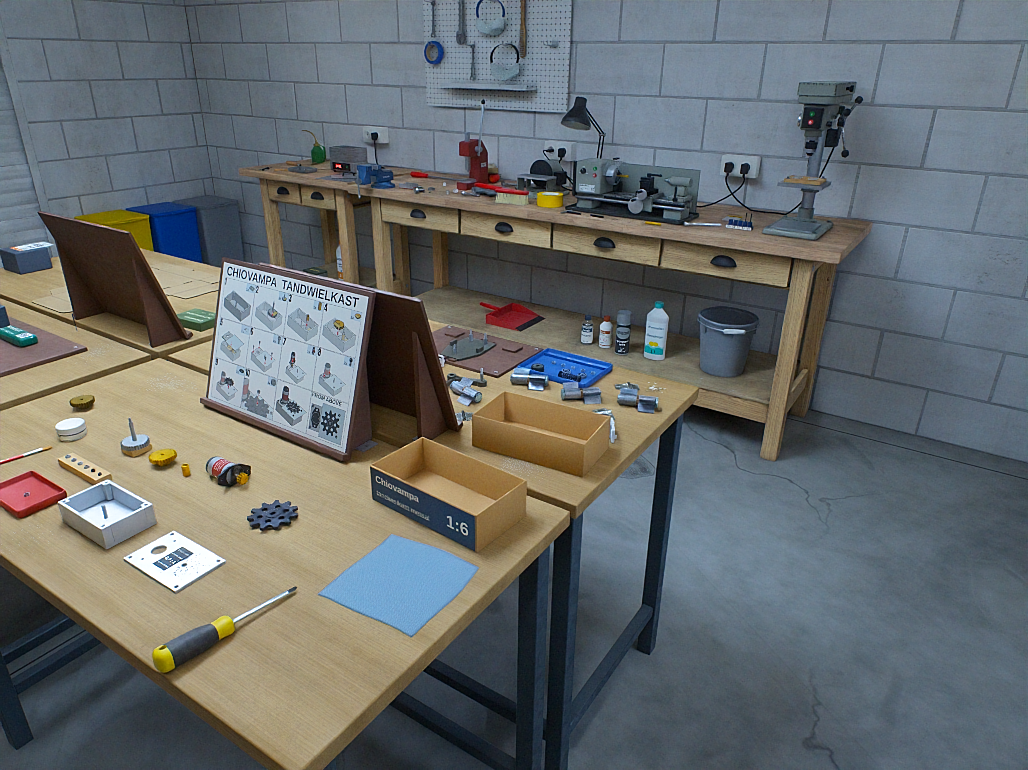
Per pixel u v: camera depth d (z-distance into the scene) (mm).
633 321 3763
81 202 4594
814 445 3084
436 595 1029
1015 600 2207
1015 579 2297
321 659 918
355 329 1337
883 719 1802
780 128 3054
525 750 1414
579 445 1300
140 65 4696
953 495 2739
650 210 2966
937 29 2645
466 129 3933
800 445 3083
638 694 1865
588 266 3800
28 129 4174
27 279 2441
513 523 1185
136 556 1095
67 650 1758
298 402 1426
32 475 1298
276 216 4298
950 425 3080
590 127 3211
